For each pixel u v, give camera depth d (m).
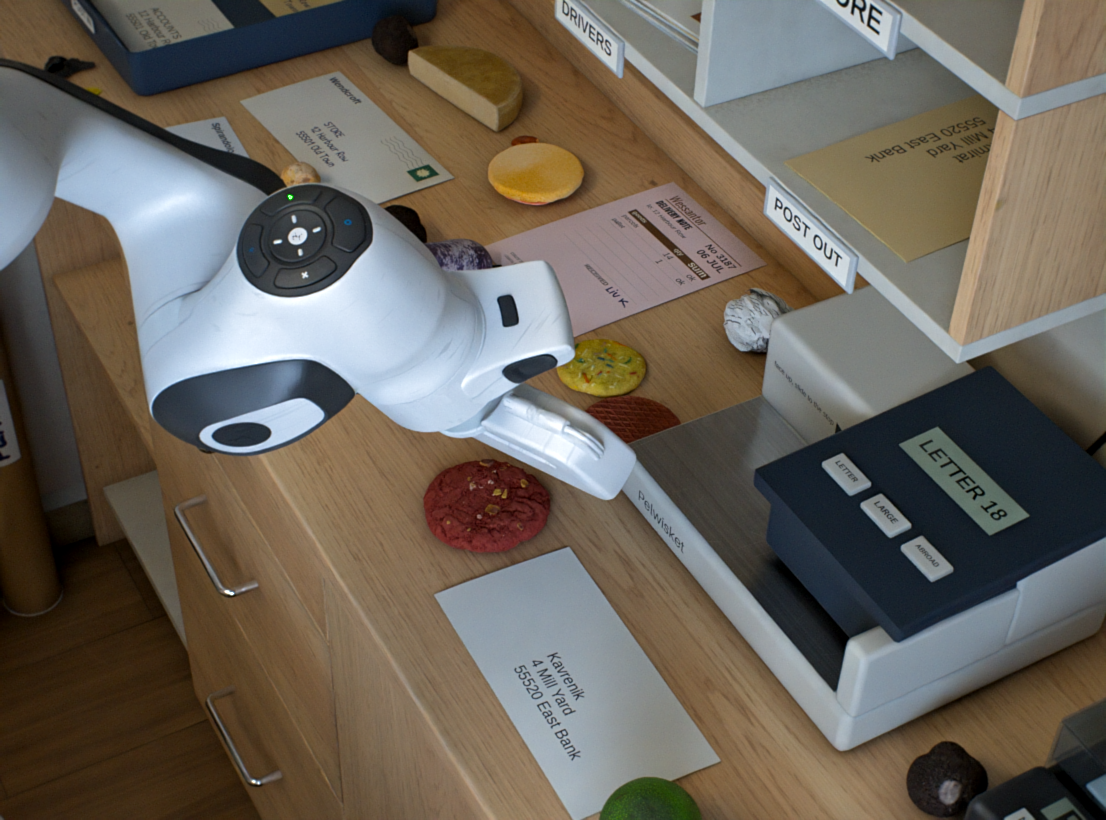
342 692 1.508
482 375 1.035
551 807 1.171
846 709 1.183
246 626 1.776
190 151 1.009
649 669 1.259
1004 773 1.210
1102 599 1.265
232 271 0.946
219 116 1.745
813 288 1.580
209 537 1.796
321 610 1.480
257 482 1.534
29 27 1.848
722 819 1.171
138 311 1.009
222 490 1.669
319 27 1.817
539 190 1.647
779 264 1.616
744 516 1.312
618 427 1.436
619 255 1.610
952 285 0.966
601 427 1.083
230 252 0.999
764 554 1.285
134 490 2.441
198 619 2.001
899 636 1.147
